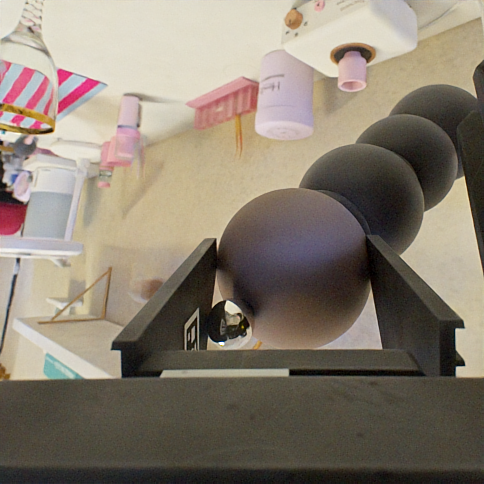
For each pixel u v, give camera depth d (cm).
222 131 82.4
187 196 87.9
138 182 108.1
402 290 10.3
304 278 13.0
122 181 116.3
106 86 70.3
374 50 44.0
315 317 13.2
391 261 11.7
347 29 40.7
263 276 13.3
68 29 53.6
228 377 6.4
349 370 7.2
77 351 72.1
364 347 49.7
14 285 221.9
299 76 54.5
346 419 5.4
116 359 67.8
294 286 13.0
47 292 147.4
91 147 107.6
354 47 43.9
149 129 93.8
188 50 57.0
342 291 13.4
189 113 81.8
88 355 69.7
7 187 154.4
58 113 85.6
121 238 109.2
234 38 53.2
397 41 42.5
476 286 41.7
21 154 104.6
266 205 14.6
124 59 60.8
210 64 60.7
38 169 121.8
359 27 40.3
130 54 59.2
